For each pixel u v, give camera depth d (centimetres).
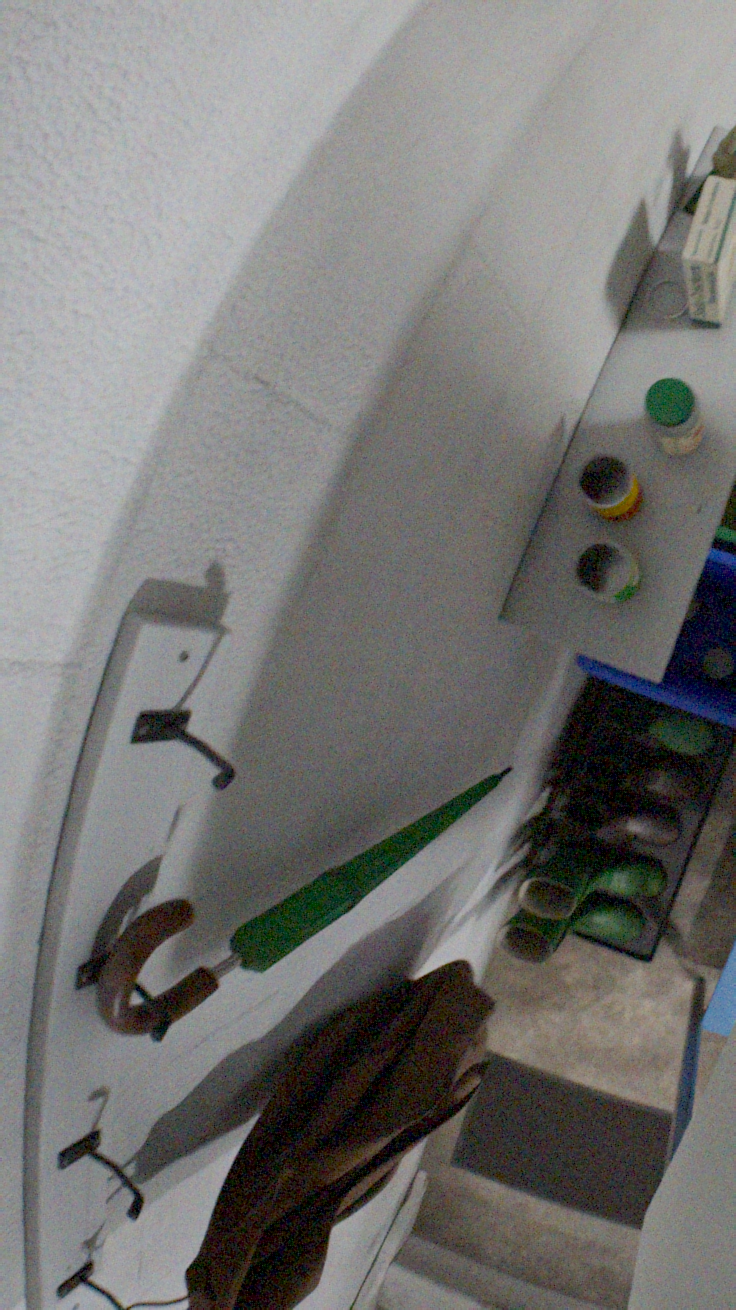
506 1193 145.2
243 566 45.5
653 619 102.4
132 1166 35.3
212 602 42.9
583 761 181.7
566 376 98.9
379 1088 70.6
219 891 48.8
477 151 57.9
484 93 55.3
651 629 102.0
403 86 45.3
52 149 22.8
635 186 98.7
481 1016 91.9
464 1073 85.7
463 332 67.2
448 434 71.1
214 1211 38.1
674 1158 79.1
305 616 54.8
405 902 94.8
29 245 23.4
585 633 101.8
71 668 31.4
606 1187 146.6
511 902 171.3
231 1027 52.0
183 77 28.3
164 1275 36.5
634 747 182.7
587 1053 159.5
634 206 101.3
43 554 28.4
